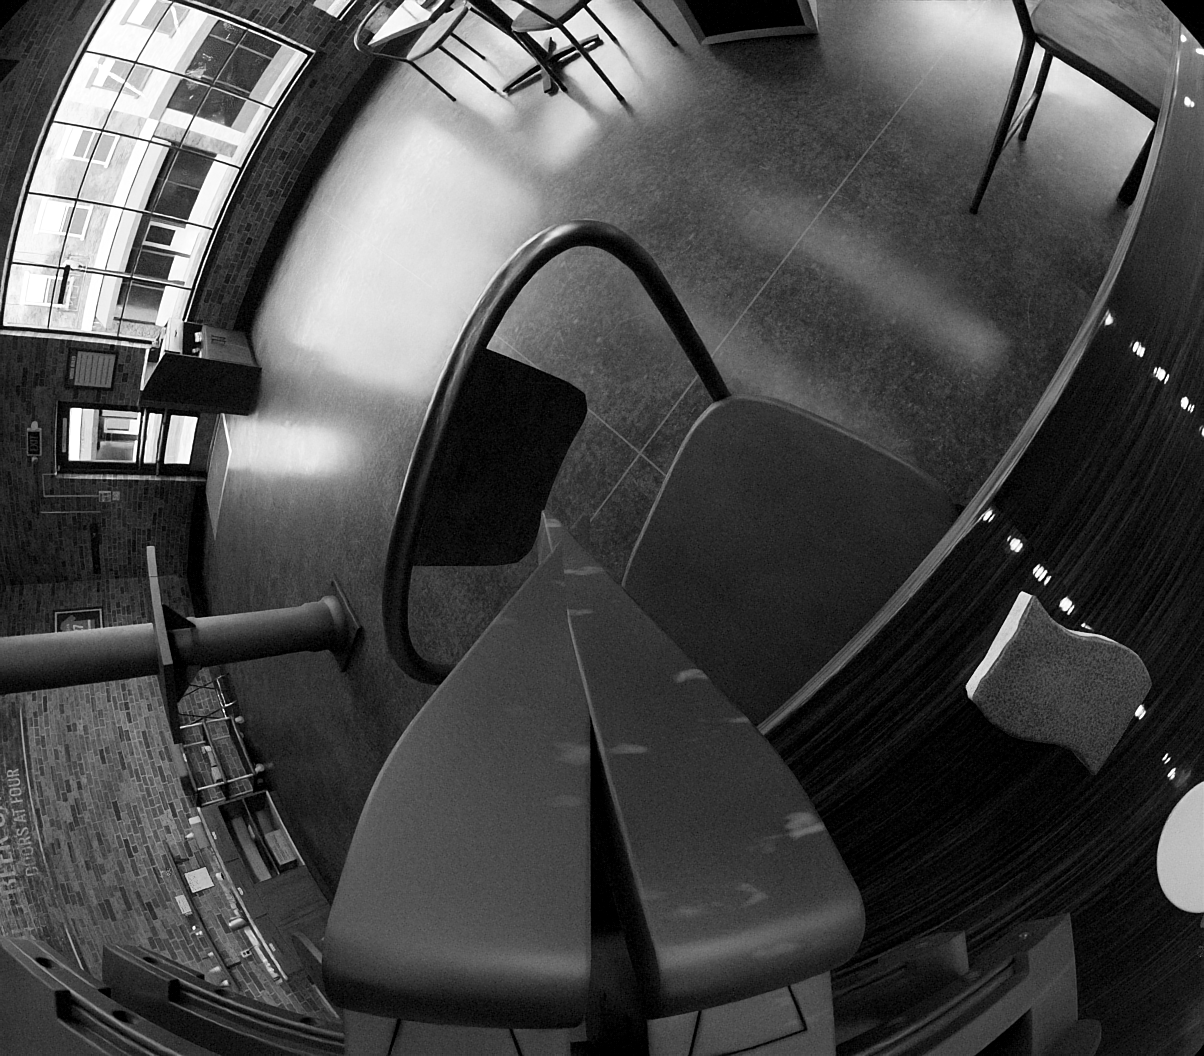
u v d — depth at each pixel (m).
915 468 0.431
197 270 2.956
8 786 1.459
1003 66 0.495
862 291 0.944
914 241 0.843
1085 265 0.568
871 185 0.876
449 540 0.405
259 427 3.161
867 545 0.468
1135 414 0.131
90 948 1.188
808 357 1.042
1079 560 0.161
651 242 1.257
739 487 0.549
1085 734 0.138
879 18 0.674
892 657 0.226
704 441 0.567
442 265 1.799
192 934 2.102
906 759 0.218
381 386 2.038
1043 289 0.663
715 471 0.563
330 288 2.466
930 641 0.214
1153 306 0.108
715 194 1.129
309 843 3.201
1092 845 0.133
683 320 0.450
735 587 0.557
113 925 1.549
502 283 0.304
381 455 2.028
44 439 2.395
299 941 1.070
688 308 1.210
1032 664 0.161
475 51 1.652
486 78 1.703
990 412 0.799
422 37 1.376
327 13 1.718
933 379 0.873
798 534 0.513
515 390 0.375
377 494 2.049
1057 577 0.170
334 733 2.498
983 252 0.741
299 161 2.840
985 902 0.173
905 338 0.900
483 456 0.391
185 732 3.618
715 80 1.064
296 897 2.818
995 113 0.588
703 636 0.578
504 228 1.592
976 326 0.791
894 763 0.222
